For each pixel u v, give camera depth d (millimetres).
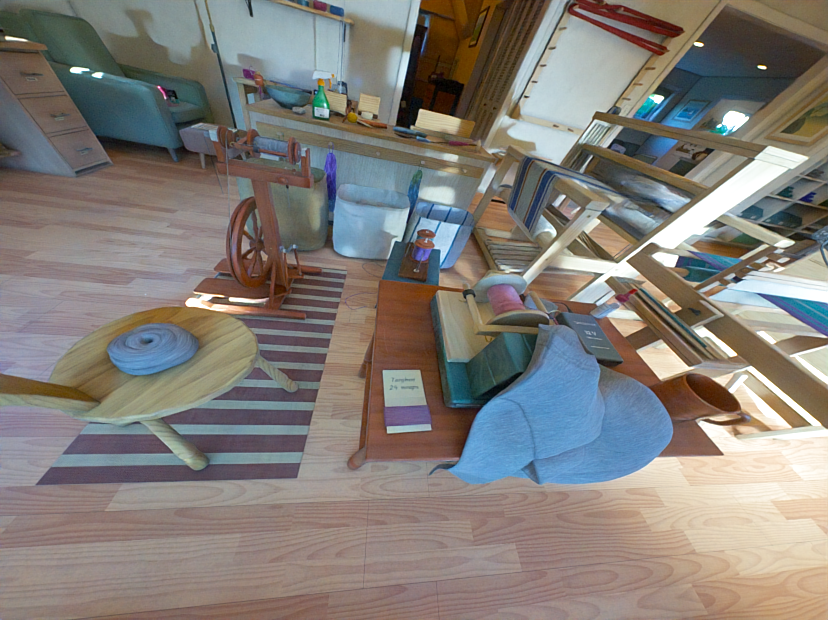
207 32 2075
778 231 3627
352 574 635
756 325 672
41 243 1226
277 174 797
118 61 2199
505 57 2928
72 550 579
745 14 2095
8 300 984
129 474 688
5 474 645
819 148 2407
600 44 2197
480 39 3850
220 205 1802
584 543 773
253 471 744
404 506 754
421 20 4954
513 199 1674
